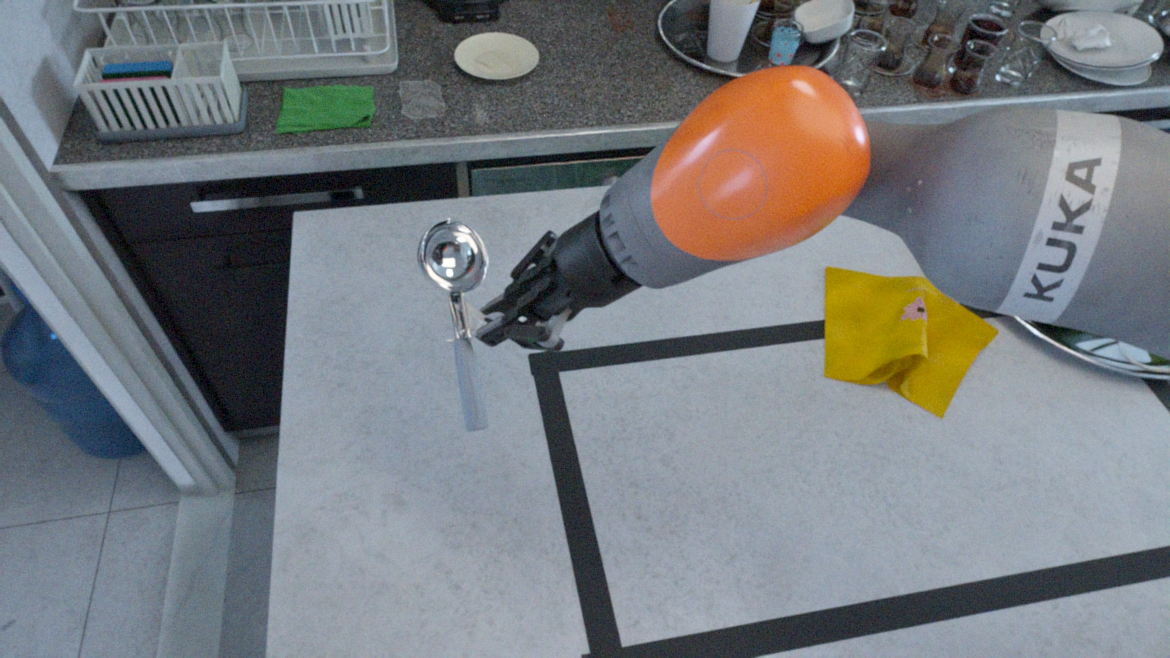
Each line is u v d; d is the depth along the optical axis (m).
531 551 0.783
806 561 0.795
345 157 1.162
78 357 1.306
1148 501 0.868
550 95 1.281
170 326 1.420
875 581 0.786
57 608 1.553
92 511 1.690
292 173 1.166
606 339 0.970
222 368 1.544
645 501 0.827
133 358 1.336
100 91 1.068
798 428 0.901
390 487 0.819
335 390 0.894
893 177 0.554
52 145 1.099
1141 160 0.422
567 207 1.127
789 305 1.028
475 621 0.734
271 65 1.278
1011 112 0.467
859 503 0.842
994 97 1.364
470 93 1.269
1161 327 0.455
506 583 0.760
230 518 1.699
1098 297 0.443
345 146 1.158
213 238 1.277
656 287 0.602
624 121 1.246
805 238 0.542
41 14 1.113
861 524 0.826
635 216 0.558
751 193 0.500
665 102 1.289
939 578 0.792
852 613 0.763
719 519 0.819
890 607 0.769
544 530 0.798
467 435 0.866
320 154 1.149
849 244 1.114
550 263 0.655
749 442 0.884
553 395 0.909
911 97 1.347
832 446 0.888
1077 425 0.930
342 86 1.247
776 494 0.843
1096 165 0.427
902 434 0.905
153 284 1.330
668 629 0.741
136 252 1.268
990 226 0.449
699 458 0.866
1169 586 0.803
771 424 0.902
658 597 0.761
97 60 1.125
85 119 1.161
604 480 0.841
